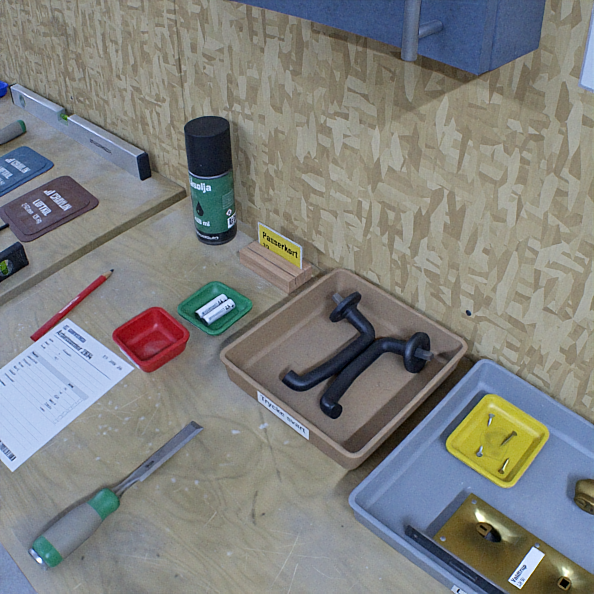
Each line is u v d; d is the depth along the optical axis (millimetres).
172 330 811
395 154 700
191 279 903
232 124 887
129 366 784
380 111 680
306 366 781
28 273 919
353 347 776
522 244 635
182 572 586
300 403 739
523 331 697
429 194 696
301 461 684
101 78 1091
